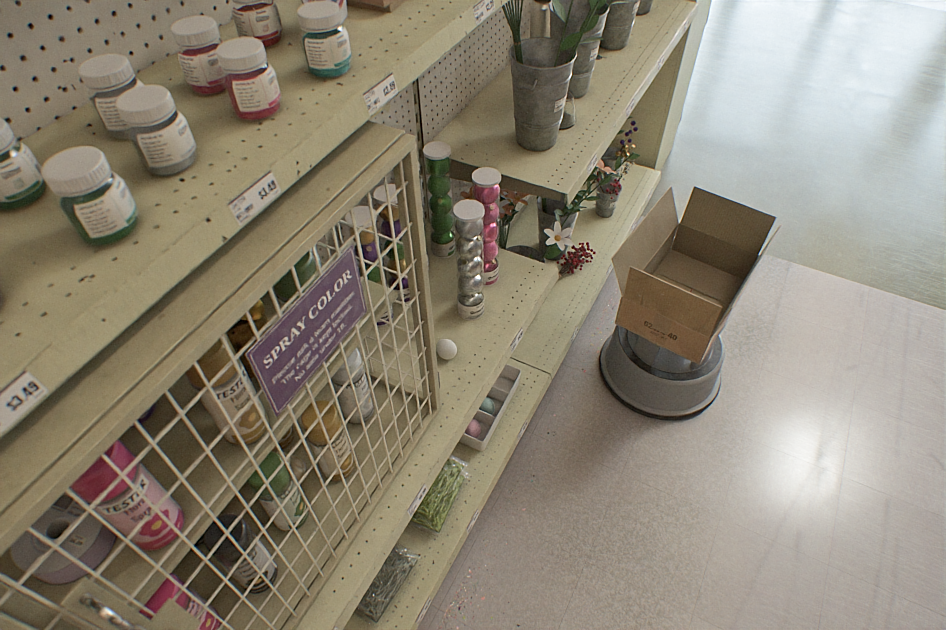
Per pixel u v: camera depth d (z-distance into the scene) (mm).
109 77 639
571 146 1554
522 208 2467
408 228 906
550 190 1445
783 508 1804
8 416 478
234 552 926
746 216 1808
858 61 3596
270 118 716
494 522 1792
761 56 3647
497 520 1796
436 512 1606
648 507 1814
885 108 3250
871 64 3571
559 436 1977
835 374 2117
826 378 2107
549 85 1385
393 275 1465
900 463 1891
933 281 2403
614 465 1906
